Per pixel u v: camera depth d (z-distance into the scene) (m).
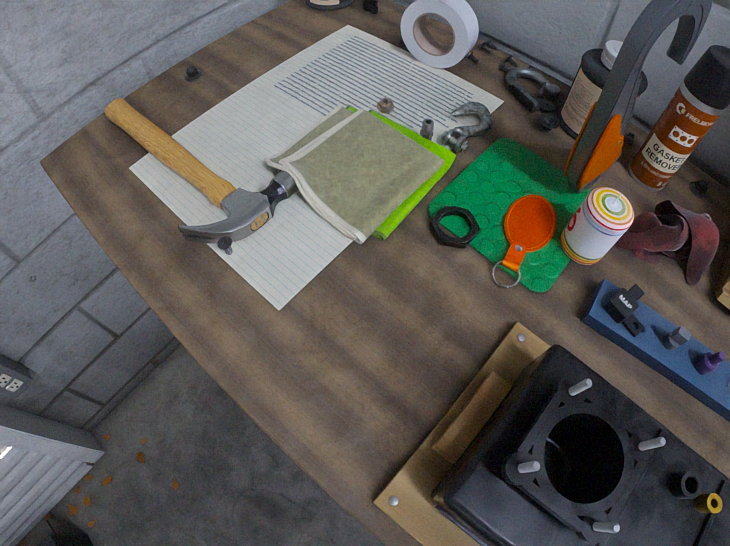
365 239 0.435
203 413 1.208
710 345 0.385
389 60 0.594
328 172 0.471
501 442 0.273
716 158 0.494
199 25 0.690
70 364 0.940
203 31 0.706
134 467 1.124
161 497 1.088
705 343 0.386
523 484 0.233
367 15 0.660
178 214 0.463
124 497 1.081
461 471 0.270
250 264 0.432
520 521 0.248
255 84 0.570
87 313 0.904
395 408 0.365
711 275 0.425
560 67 0.587
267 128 0.526
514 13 0.573
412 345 0.392
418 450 0.337
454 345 0.392
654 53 0.465
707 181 0.495
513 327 0.387
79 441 1.036
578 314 0.405
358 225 0.435
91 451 1.076
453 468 0.307
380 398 0.369
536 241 0.435
